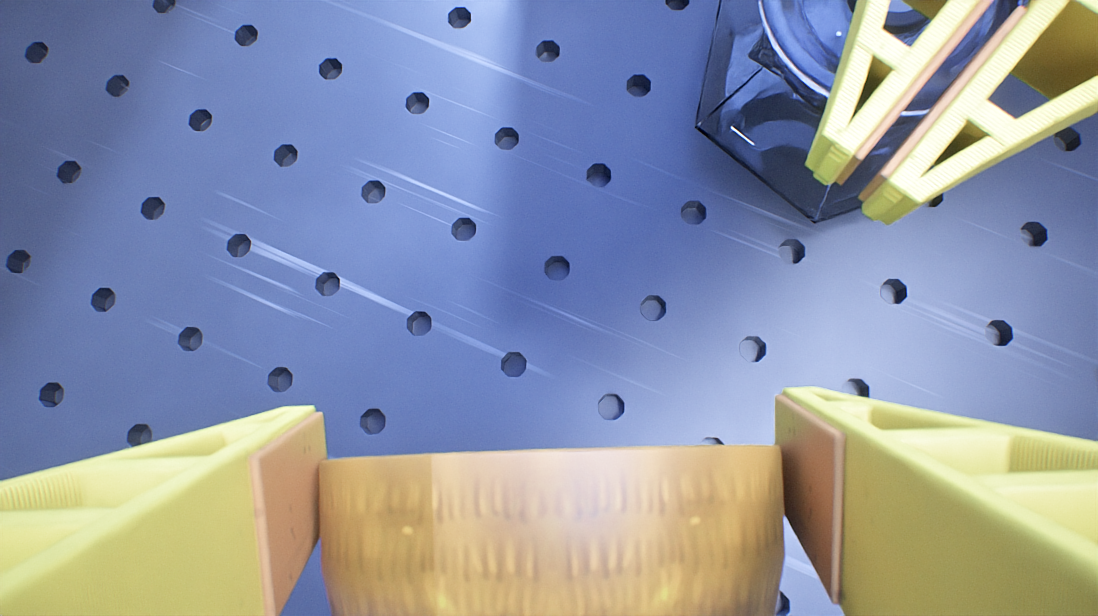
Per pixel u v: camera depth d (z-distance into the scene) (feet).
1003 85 1.314
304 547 0.302
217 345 1.304
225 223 1.343
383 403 1.271
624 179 1.319
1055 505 0.191
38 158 1.384
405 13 1.398
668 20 1.369
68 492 0.238
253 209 1.345
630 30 1.369
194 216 1.348
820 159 0.324
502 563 0.243
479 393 1.266
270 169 1.357
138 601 0.191
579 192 1.319
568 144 1.336
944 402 1.224
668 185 1.313
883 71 0.298
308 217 1.337
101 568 0.176
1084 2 0.275
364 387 1.277
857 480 0.250
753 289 1.273
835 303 1.262
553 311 1.284
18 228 1.361
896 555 0.223
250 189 1.352
